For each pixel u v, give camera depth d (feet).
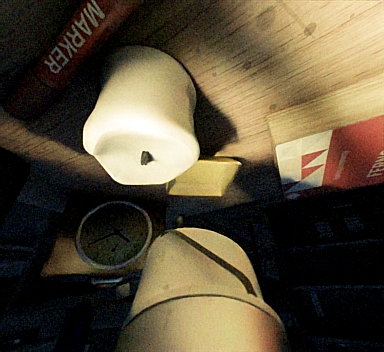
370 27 0.482
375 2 0.448
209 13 0.430
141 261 0.954
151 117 0.355
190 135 0.394
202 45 0.476
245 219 9.232
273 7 0.432
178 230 0.437
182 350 0.223
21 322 3.904
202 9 0.424
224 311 0.255
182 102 0.439
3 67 0.510
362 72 0.567
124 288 0.944
